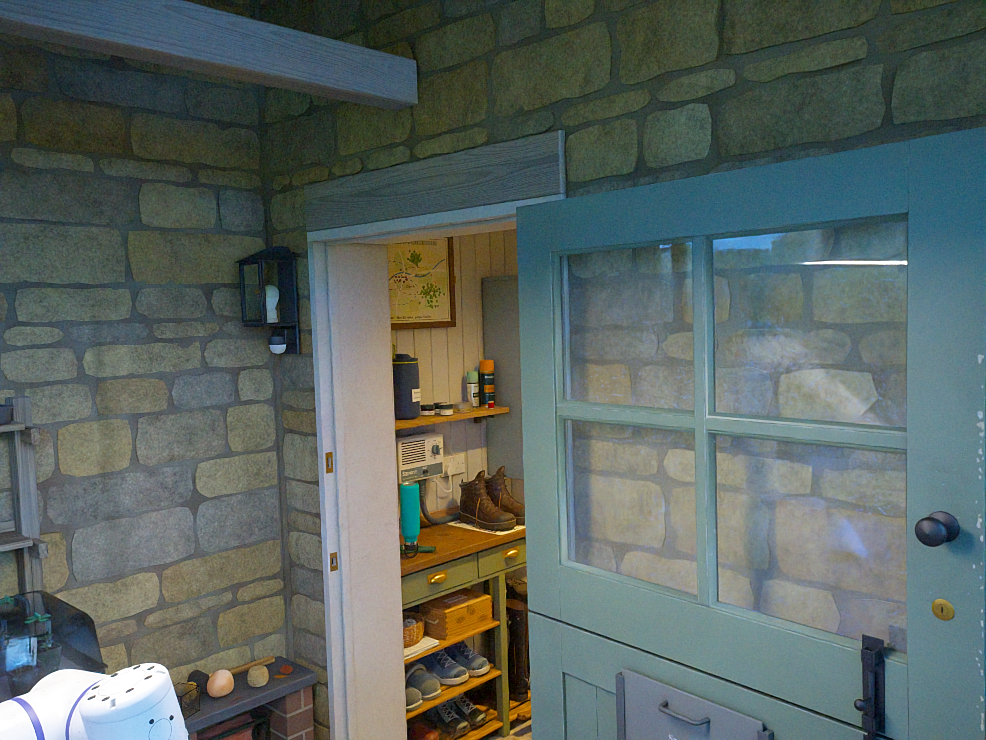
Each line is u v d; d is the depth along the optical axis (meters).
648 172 1.906
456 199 2.301
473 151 2.244
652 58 1.861
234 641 2.925
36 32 1.724
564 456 1.964
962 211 1.279
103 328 2.578
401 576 3.183
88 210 2.535
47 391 2.471
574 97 2.024
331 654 2.883
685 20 1.801
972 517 1.301
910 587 1.378
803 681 1.532
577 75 2.006
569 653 1.973
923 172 1.316
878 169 1.366
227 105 2.843
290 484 3.008
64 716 1.039
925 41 1.499
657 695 1.767
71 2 1.726
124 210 2.613
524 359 2.013
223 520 2.875
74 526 2.544
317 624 2.939
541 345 1.966
